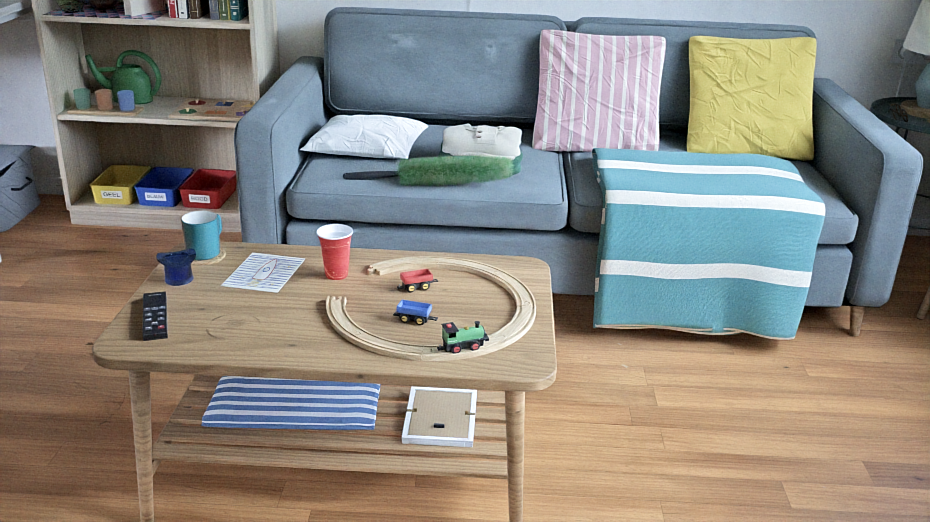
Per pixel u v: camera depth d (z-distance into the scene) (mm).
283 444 1994
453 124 3277
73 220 3390
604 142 2956
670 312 2676
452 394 2154
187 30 3345
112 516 2002
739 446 2299
